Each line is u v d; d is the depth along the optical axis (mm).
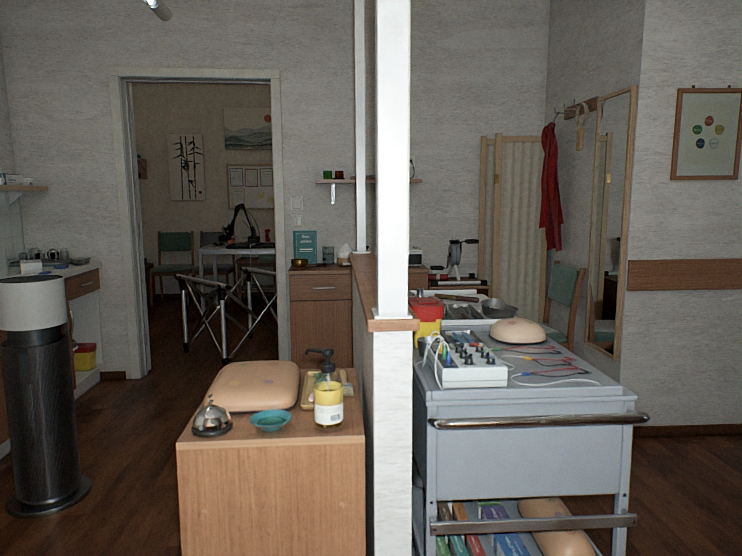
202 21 3603
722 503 2323
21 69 3570
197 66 3642
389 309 1097
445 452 1193
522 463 1210
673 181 2755
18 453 2248
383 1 1011
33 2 3518
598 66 3077
